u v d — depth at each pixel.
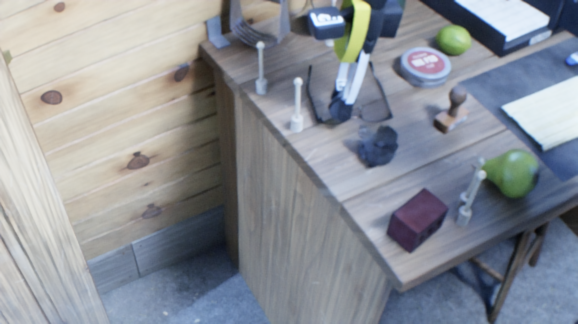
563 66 0.864
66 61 1.113
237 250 1.616
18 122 0.945
